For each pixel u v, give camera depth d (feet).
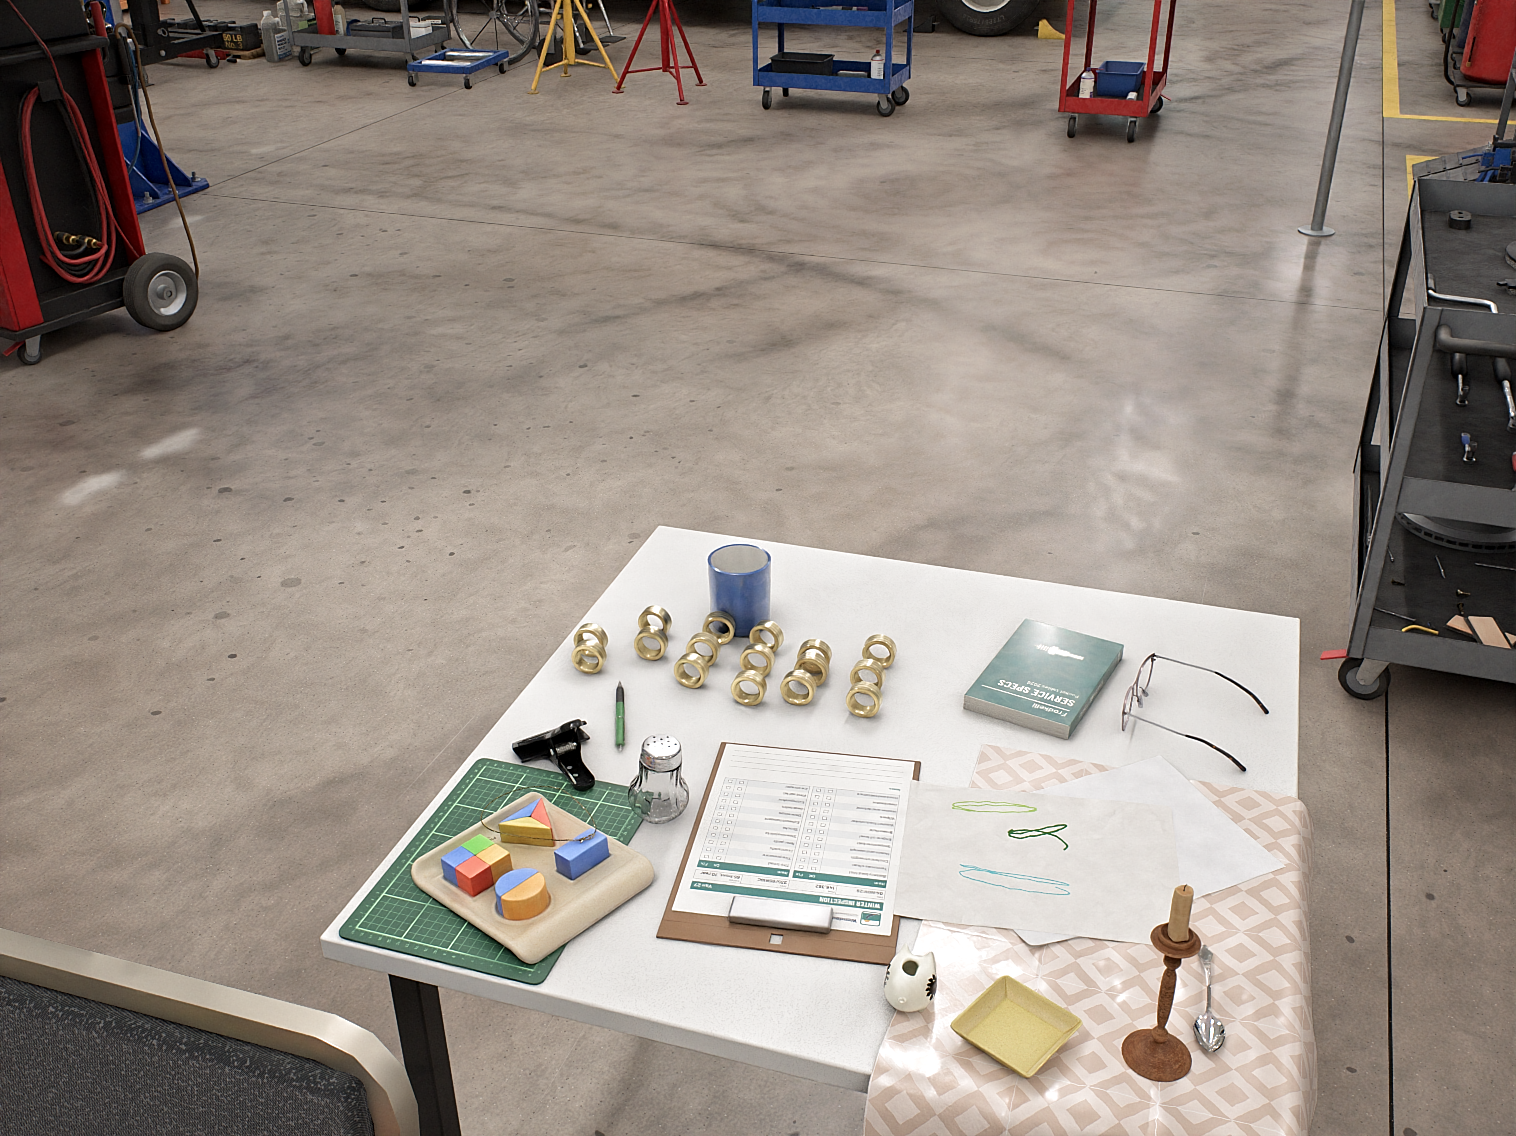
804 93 27.274
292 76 29.245
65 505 12.800
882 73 25.338
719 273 18.145
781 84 25.705
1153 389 14.745
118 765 9.519
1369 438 11.963
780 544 6.928
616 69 29.496
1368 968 7.816
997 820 5.129
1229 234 19.251
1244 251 18.613
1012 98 26.644
